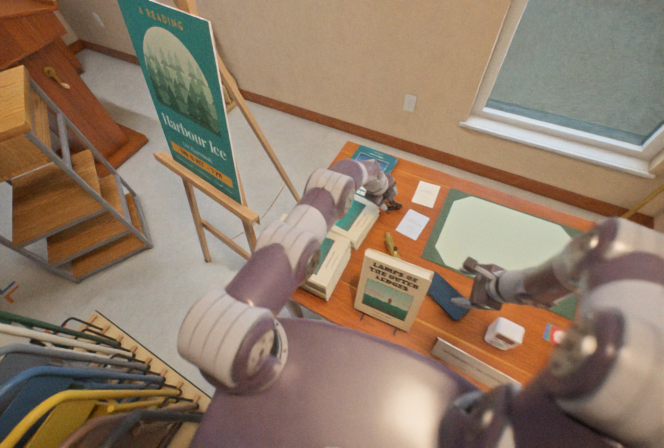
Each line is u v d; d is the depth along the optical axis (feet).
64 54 10.018
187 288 6.101
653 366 0.701
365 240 3.552
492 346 2.852
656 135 5.032
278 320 1.819
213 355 1.271
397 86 6.379
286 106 8.510
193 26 2.541
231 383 1.327
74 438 2.062
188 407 4.120
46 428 2.263
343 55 6.470
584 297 1.022
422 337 2.944
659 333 0.750
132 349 5.082
